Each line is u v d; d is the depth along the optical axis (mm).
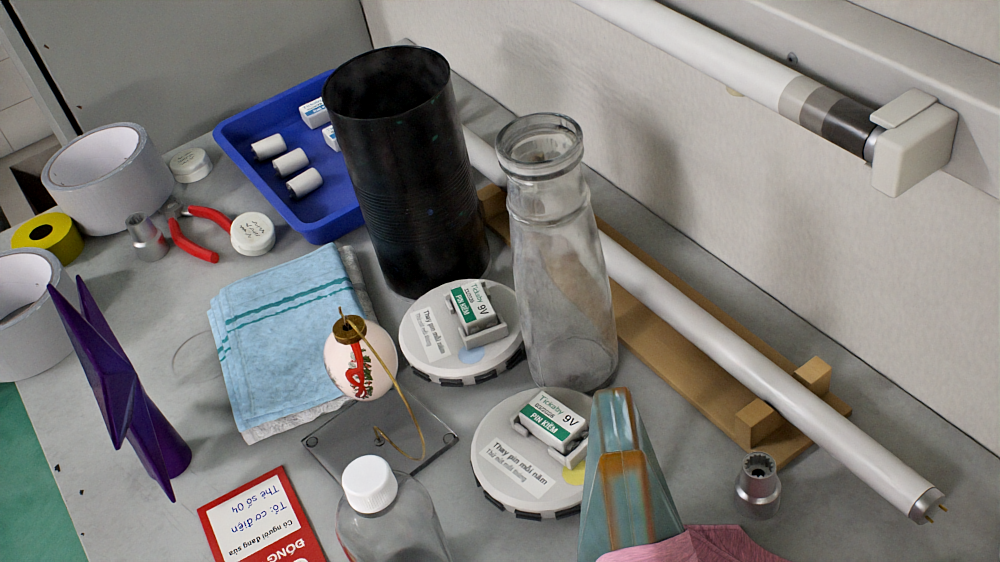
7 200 2035
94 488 764
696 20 641
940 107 502
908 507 610
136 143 1025
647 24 621
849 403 714
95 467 779
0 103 2096
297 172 1016
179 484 754
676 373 747
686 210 848
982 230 577
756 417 676
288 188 969
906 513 614
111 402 647
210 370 836
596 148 929
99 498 756
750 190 753
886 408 706
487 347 766
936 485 656
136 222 944
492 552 671
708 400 725
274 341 819
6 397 2051
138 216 942
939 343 660
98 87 1123
